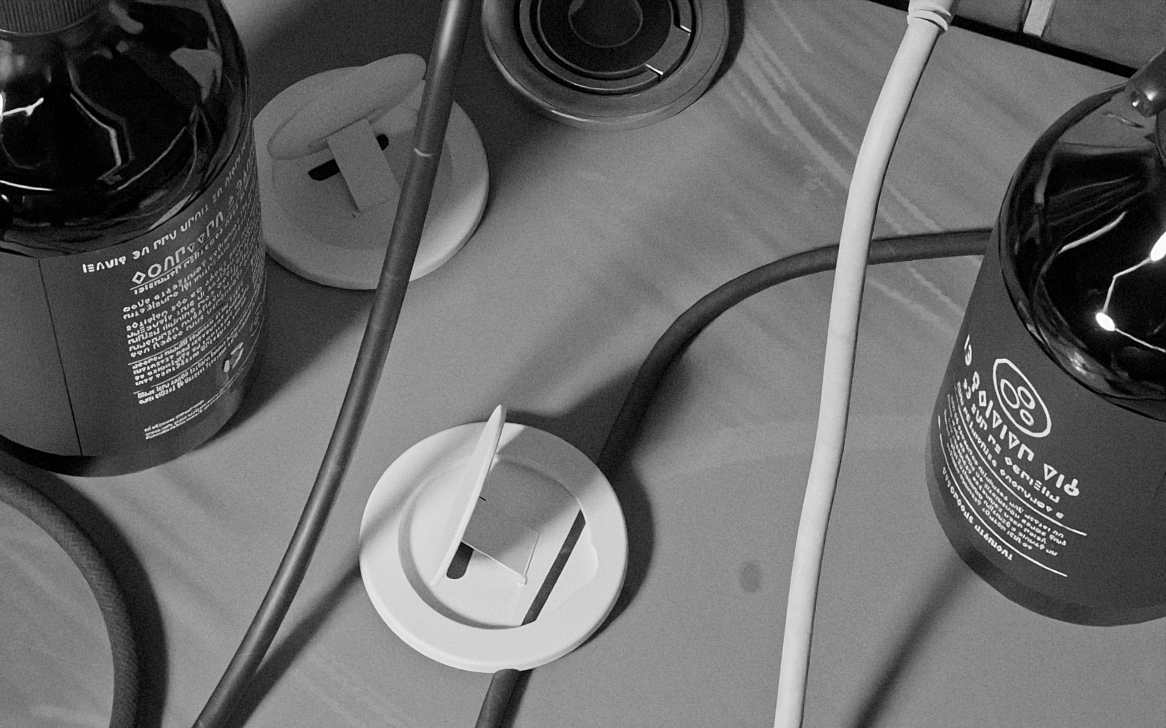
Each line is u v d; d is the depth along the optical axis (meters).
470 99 0.734
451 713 0.662
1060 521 0.632
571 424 0.695
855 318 0.594
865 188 0.572
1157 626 0.679
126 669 0.656
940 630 0.677
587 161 0.727
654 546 0.683
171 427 0.664
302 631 0.670
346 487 0.686
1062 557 0.644
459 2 0.576
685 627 0.674
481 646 0.662
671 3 0.749
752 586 0.679
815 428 0.698
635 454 0.693
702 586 0.679
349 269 0.707
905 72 0.566
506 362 0.702
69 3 0.555
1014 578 0.663
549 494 0.683
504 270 0.713
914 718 0.667
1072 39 0.743
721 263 0.716
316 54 0.737
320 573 0.676
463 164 0.721
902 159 0.732
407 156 0.724
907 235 0.722
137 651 0.659
